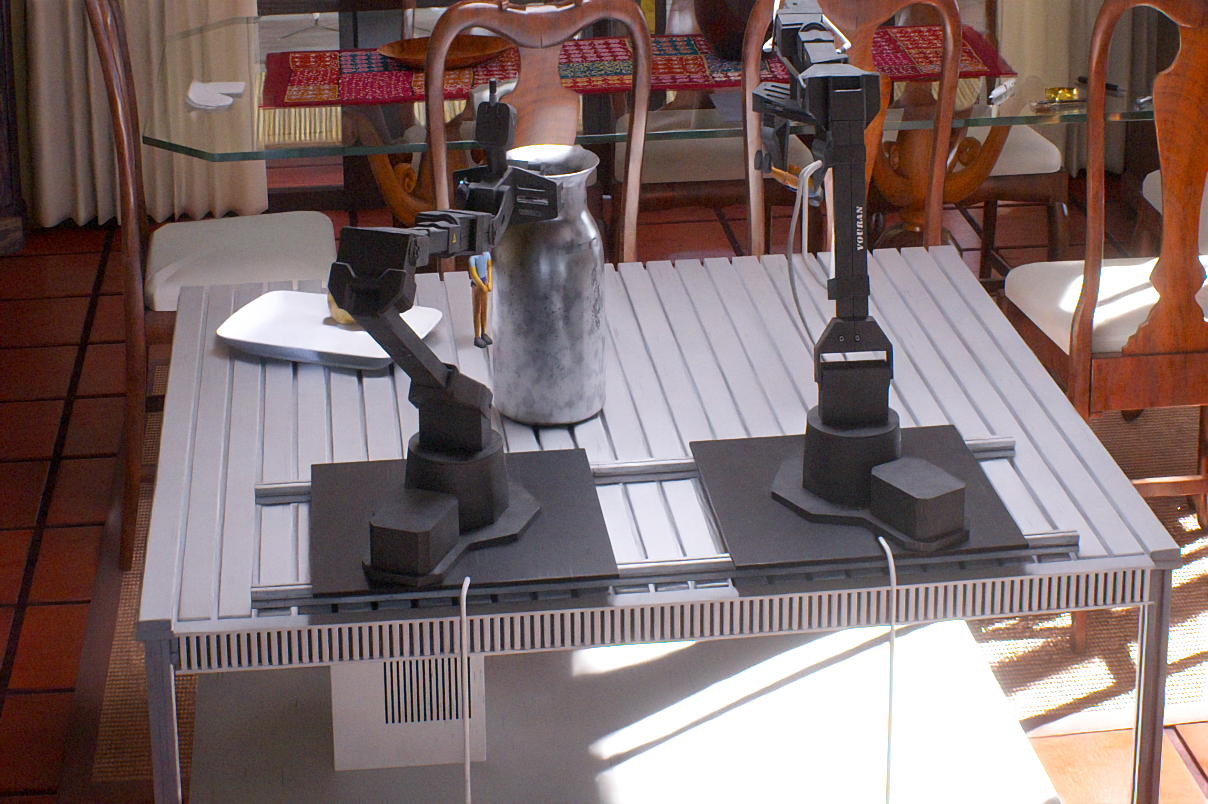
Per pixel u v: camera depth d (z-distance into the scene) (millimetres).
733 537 3109
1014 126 5829
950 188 5411
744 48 4380
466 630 3003
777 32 3472
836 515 3139
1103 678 4556
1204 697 4475
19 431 5770
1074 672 4581
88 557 5132
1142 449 5543
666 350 3807
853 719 3914
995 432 3485
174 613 3035
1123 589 3092
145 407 5361
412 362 2997
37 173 7047
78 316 6497
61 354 6238
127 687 4593
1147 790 3213
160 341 4949
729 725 3906
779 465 3315
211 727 3922
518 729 3907
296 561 3169
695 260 4197
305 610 3009
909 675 4044
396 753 3796
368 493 3253
